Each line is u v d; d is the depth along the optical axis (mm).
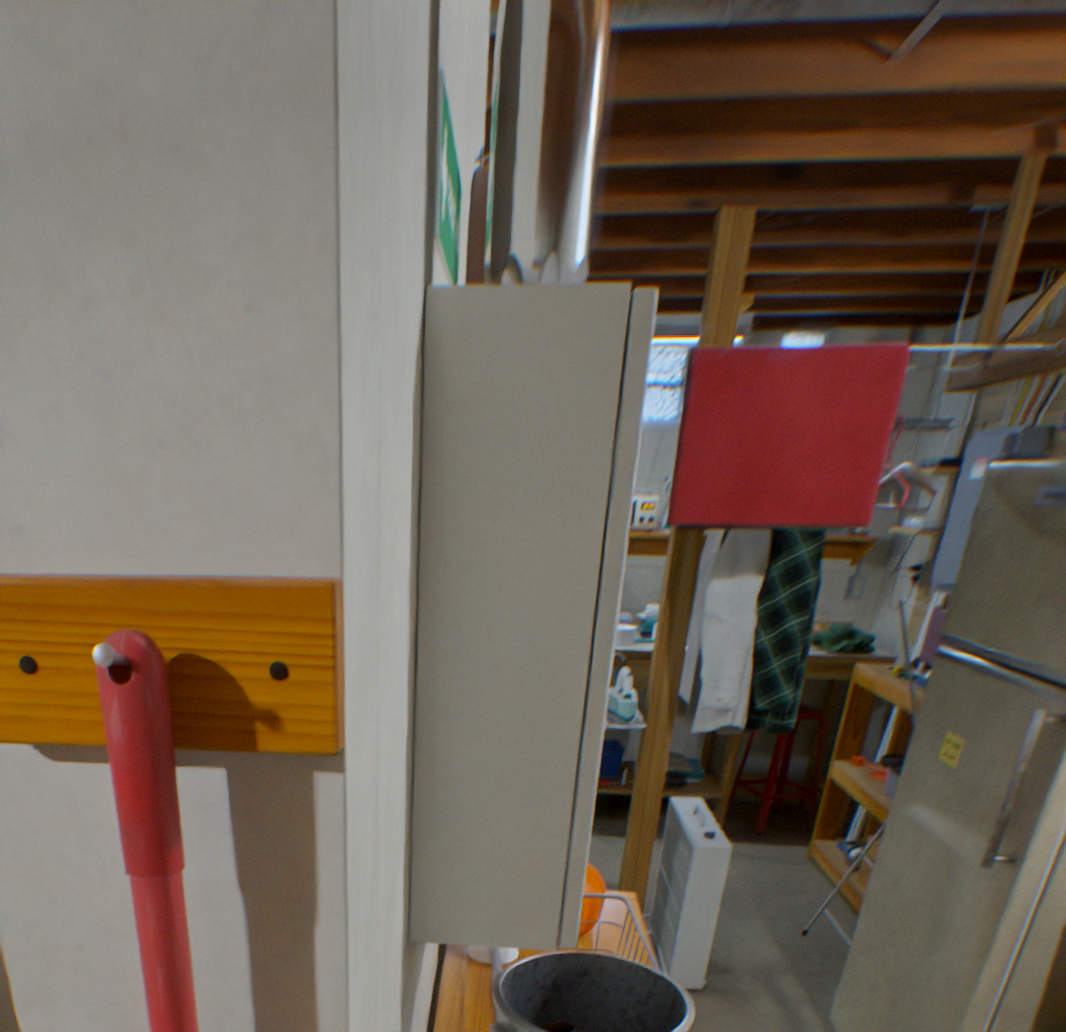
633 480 615
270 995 468
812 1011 3006
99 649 328
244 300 323
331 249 313
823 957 3355
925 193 2252
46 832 440
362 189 345
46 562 378
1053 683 1852
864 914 2660
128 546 370
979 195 2238
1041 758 1843
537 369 590
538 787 726
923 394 4033
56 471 360
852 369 1746
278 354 330
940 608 2644
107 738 360
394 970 701
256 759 407
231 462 350
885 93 1891
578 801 729
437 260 655
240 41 289
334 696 370
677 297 3685
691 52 1620
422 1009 1105
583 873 758
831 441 1808
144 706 350
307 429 341
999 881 1967
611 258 3029
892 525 4297
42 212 319
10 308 335
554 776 720
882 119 1911
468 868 768
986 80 1583
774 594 2543
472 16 828
